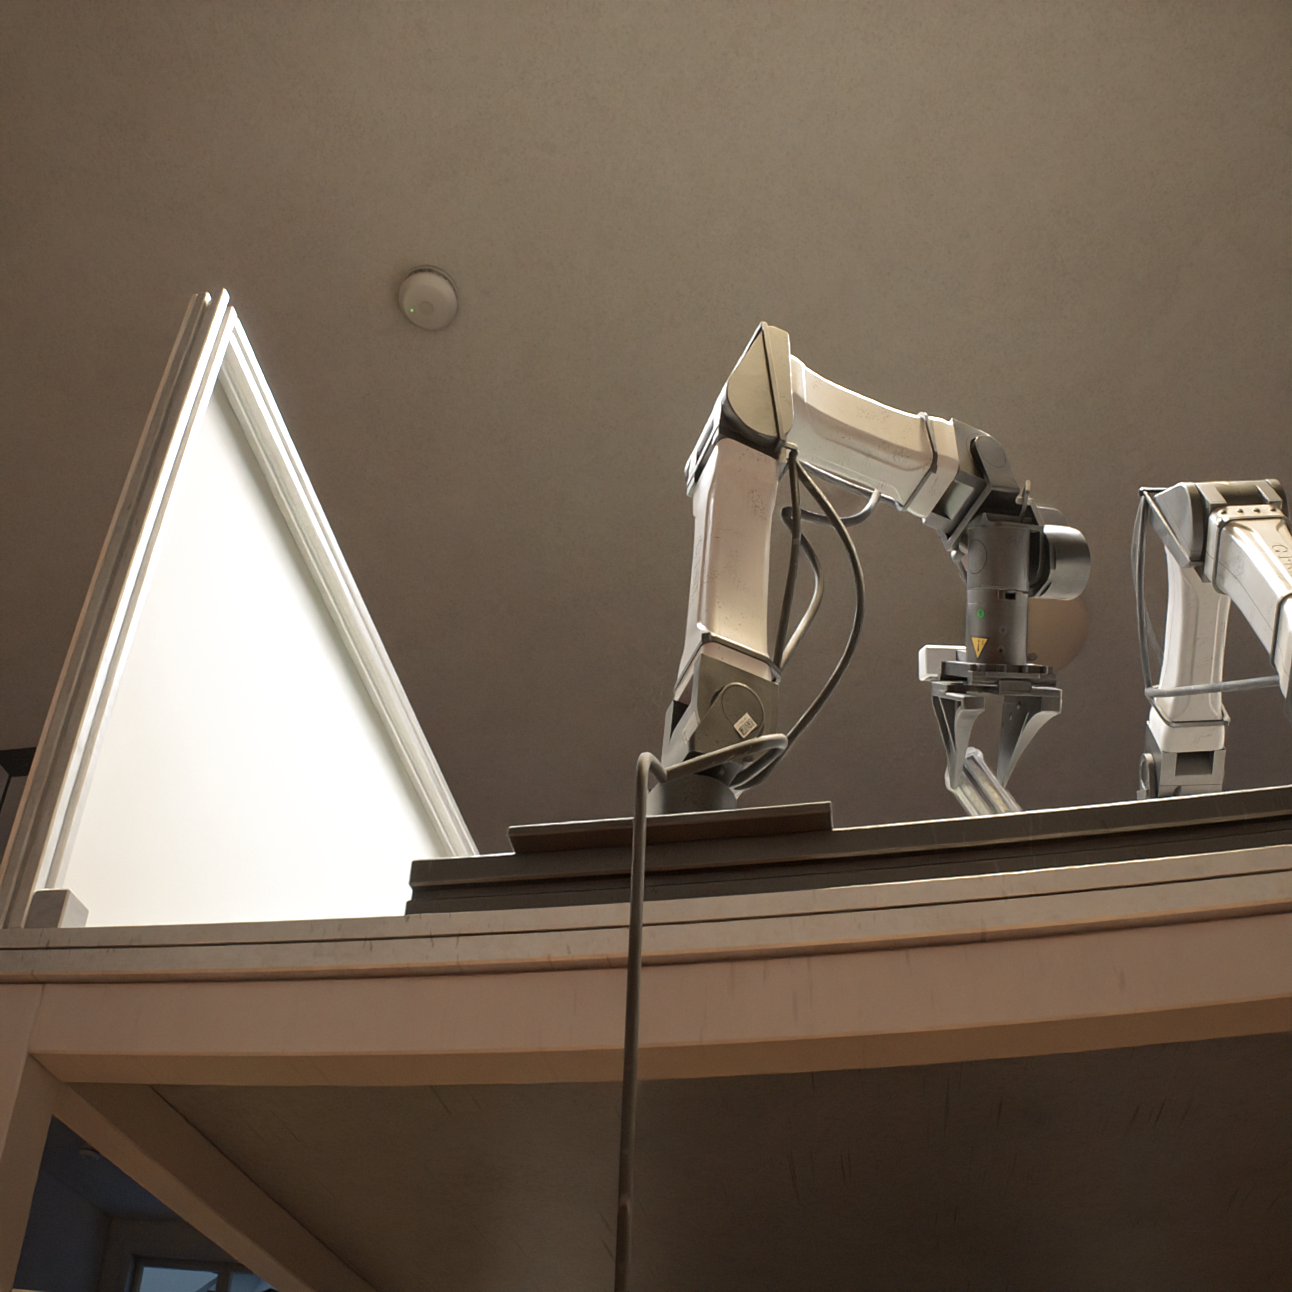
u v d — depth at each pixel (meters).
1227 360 2.650
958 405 2.798
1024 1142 0.869
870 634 3.367
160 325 2.735
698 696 0.845
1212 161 2.314
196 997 0.736
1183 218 2.411
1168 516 1.075
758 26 2.200
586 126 2.362
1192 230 2.428
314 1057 0.704
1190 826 0.671
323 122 2.372
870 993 0.655
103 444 2.998
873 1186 0.942
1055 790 3.842
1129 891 0.643
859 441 1.077
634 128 2.361
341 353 2.779
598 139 2.381
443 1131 0.896
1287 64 2.153
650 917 0.693
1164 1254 1.073
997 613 1.076
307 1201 1.045
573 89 2.308
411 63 2.280
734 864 0.717
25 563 3.322
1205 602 1.096
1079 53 2.186
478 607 3.367
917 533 3.091
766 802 3.954
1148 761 1.183
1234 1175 0.921
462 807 4.060
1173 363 2.669
